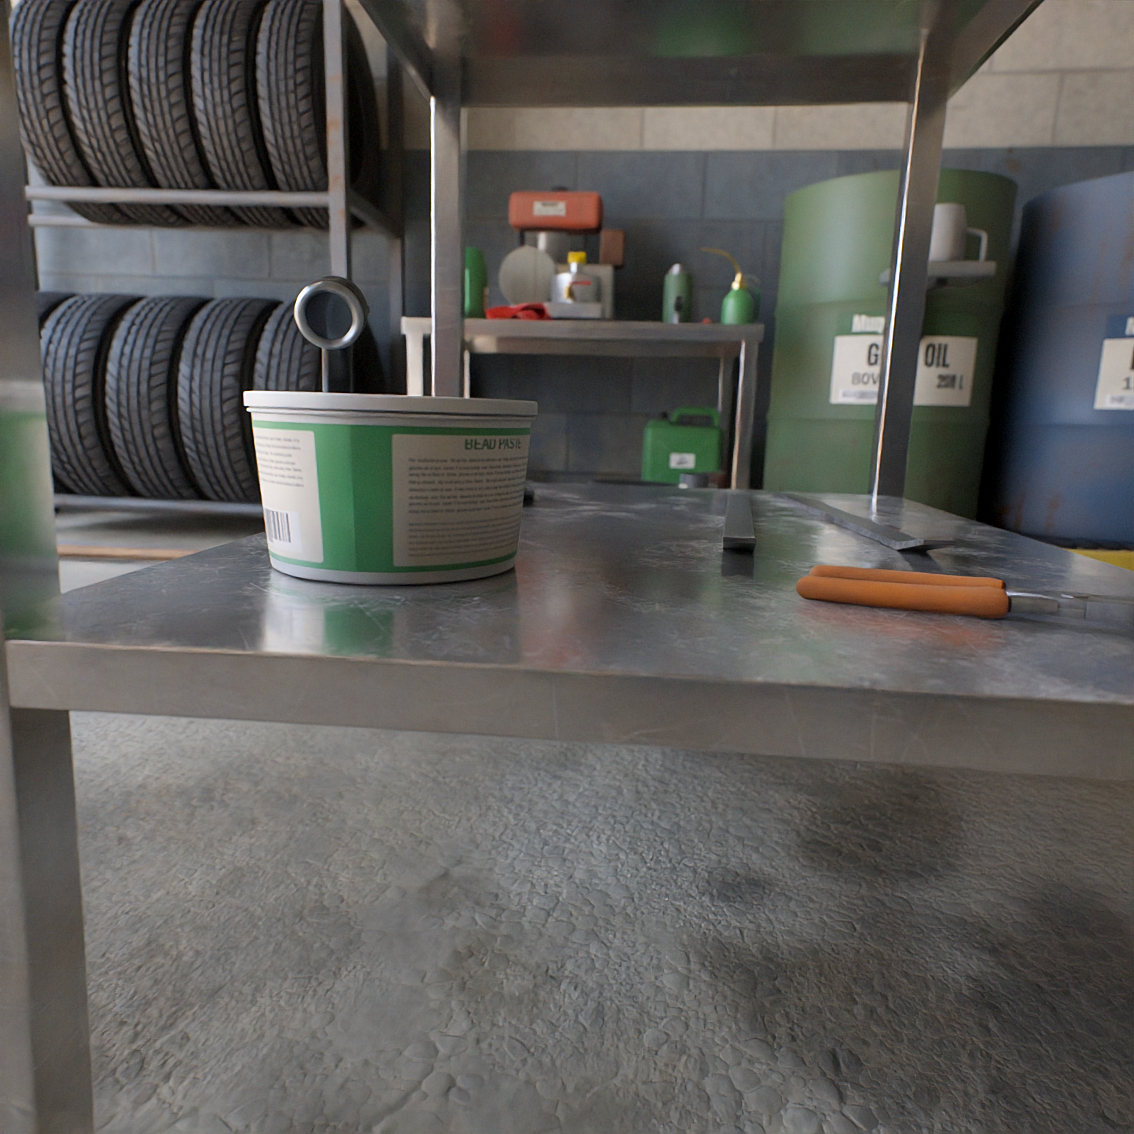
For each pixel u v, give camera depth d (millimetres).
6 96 337
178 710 345
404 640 359
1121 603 415
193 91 2162
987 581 456
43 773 373
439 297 1129
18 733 357
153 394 2239
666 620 408
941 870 769
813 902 710
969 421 2138
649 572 532
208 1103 493
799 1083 519
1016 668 347
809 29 942
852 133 2565
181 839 782
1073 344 2132
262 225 2421
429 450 454
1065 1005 599
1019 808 898
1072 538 2178
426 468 455
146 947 629
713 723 324
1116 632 413
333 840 786
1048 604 425
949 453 2138
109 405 2256
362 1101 496
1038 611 426
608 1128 482
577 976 608
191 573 487
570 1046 542
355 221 2443
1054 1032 572
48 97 2169
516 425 493
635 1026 561
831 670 335
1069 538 2183
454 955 627
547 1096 503
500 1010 572
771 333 2684
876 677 328
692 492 1105
